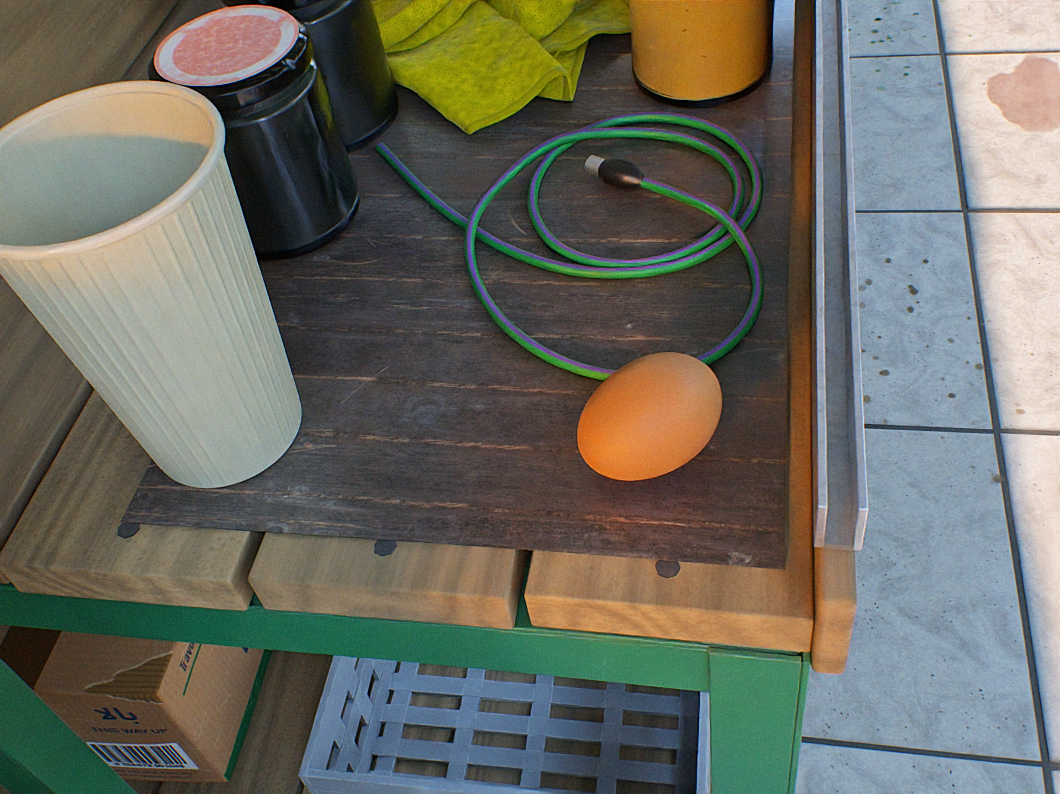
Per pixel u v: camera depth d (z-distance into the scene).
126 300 0.338
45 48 0.575
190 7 0.702
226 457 0.409
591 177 0.525
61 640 0.857
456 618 0.390
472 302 0.476
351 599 0.392
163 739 0.872
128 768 0.927
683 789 0.877
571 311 0.464
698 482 0.394
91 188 0.391
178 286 0.344
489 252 0.498
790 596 0.360
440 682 0.968
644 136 0.537
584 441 0.381
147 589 0.410
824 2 0.563
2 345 0.501
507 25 0.586
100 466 0.441
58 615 0.448
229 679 0.933
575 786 0.895
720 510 0.384
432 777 0.911
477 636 0.400
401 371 0.453
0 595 0.443
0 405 0.474
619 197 0.512
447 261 0.497
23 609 0.449
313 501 0.412
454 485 0.408
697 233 0.487
